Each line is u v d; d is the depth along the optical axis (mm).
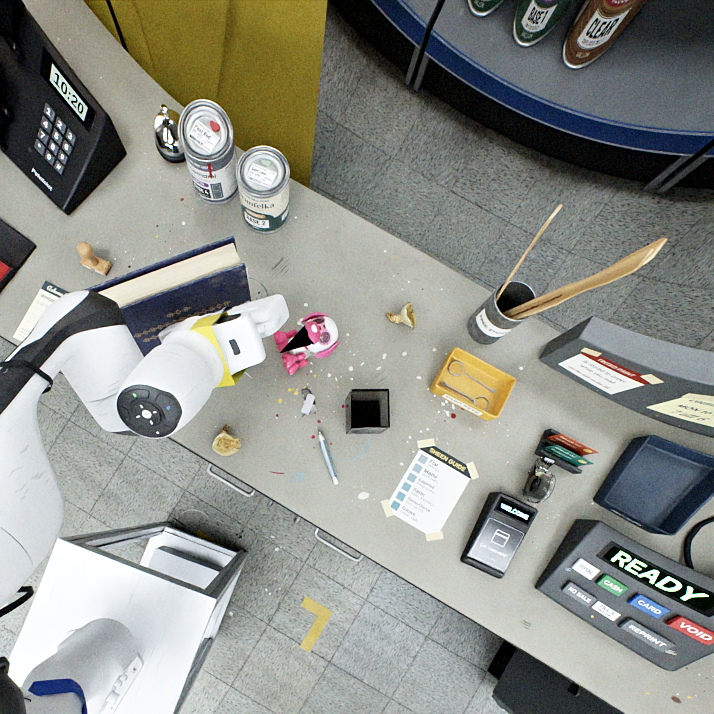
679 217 1891
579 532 849
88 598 932
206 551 1650
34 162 918
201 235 936
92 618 929
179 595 932
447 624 1776
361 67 1945
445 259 1889
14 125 914
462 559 870
